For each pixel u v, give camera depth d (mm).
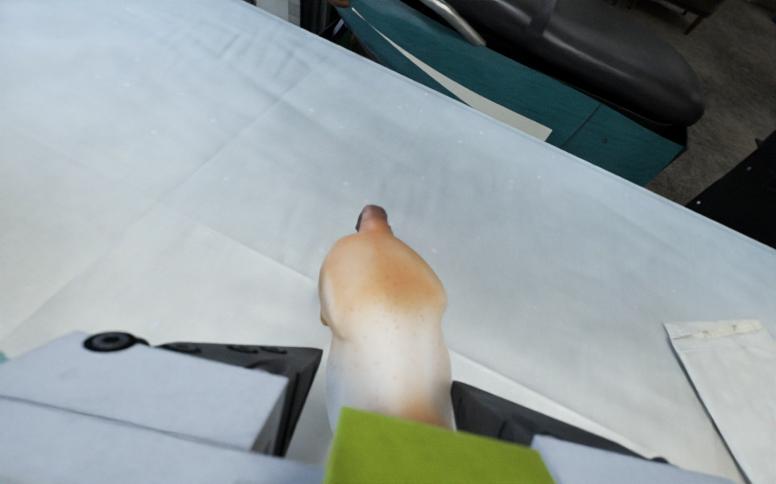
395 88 417
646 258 356
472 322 275
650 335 306
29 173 260
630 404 267
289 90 374
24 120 283
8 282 219
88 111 302
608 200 392
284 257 269
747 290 364
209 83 353
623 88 663
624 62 649
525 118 728
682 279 351
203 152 306
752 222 895
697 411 276
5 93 293
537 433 80
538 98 699
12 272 223
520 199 362
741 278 372
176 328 226
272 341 235
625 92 669
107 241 246
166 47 367
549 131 731
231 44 394
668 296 335
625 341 297
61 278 227
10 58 314
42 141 277
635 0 3110
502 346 270
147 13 390
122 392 56
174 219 266
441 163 365
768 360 314
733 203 978
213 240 264
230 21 416
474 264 305
